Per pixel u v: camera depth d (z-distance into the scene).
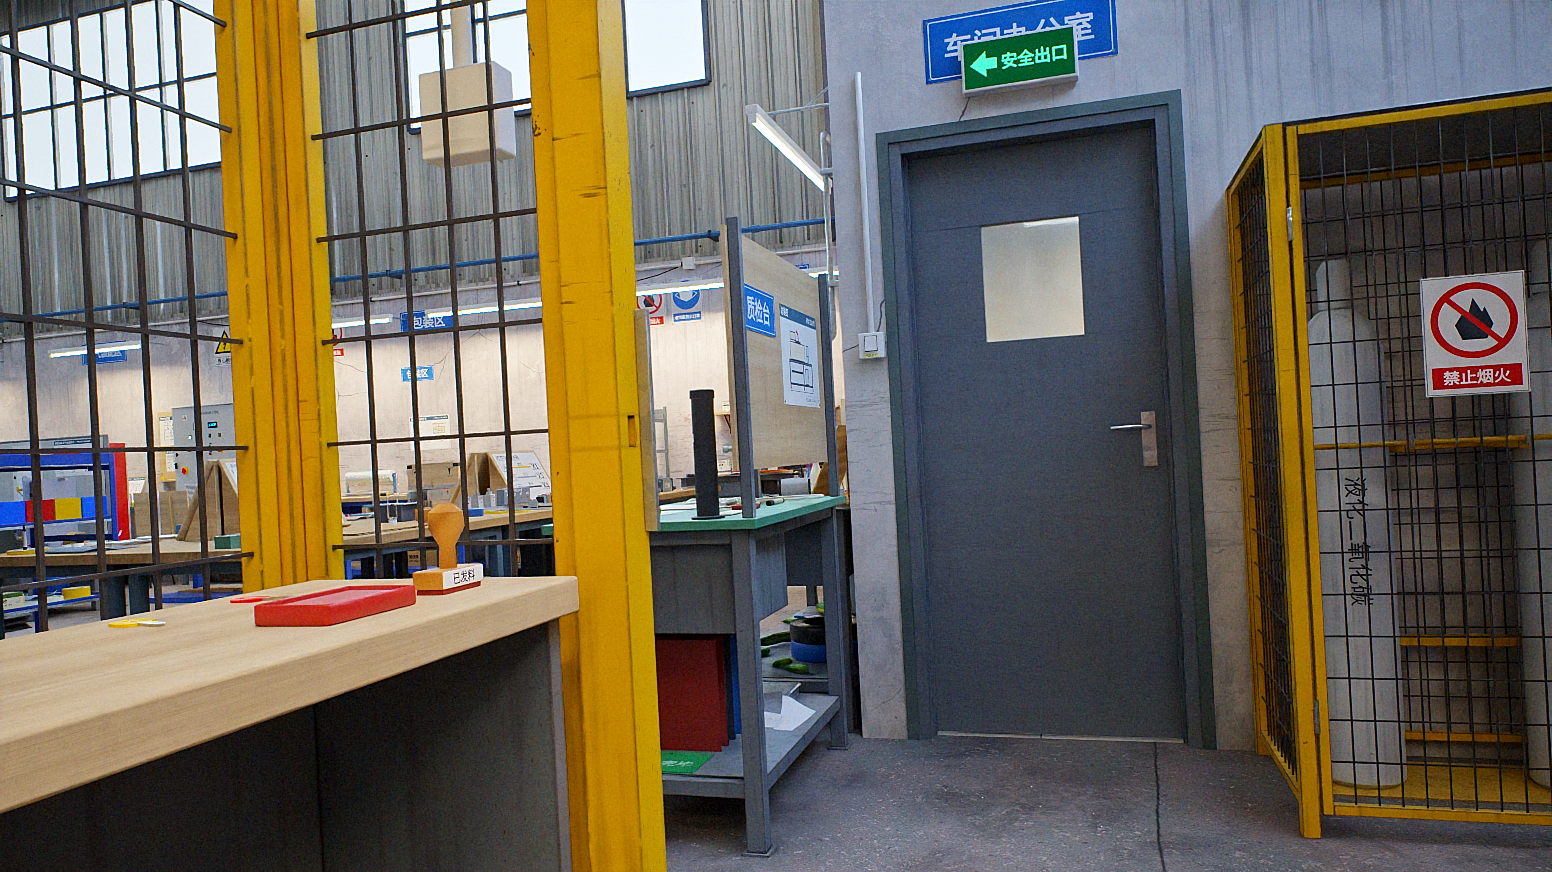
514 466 5.373
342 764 0.887
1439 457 2.969
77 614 8.031
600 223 0.862
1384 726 2.717
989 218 3.419
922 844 2.532
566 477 0.889
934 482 3.485
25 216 0.756
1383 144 2.681
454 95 0.965
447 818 0.856
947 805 2.795
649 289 8.231
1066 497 3.357
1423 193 2.972
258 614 0.645
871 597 3.474
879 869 2.397
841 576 3.566
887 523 3.454
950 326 3.462
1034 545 3.389
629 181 0.906
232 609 0.739
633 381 0.892
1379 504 2.723
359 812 0.883
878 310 3.454
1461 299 2.338
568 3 0.869
